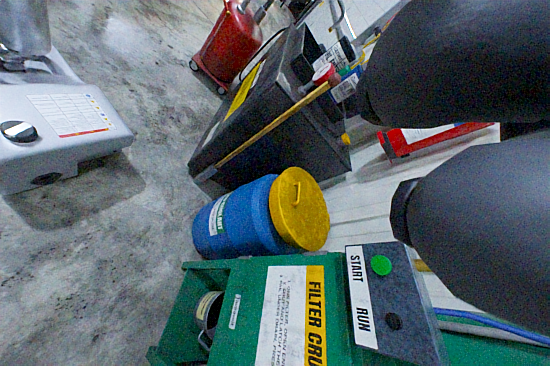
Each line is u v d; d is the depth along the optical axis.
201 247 1.091
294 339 0.393
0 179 0.587
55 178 0.758
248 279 0.590
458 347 0.302
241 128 0.891
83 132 0.668
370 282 0.317
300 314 0.411
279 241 0.783
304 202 0.794
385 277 0.305
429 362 0.229
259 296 0.522
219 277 1.102
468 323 0.328
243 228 0.791
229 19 1.311
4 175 0.581
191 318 0.926
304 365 0.355
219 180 1.340
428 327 0.244
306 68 0.847
